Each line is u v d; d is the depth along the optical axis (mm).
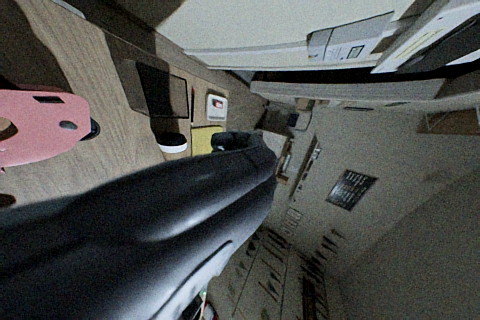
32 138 154
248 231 67
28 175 196
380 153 2186
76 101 164
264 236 3854
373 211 2463
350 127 2279
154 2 609
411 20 457
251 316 2457
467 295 1586
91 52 197
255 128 2803
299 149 2841
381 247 2455
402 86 1295
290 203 3361
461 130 1493
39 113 152
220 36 695
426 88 1246
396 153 2105
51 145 162
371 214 2493
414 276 1947
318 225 3109
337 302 2934
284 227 3688
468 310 1565
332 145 2486
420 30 392
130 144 261
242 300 2590
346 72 2138
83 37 191
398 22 467
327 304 2841
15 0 164
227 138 114
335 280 3271
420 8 436
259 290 2758
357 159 2352
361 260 2764
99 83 208
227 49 799
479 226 1653
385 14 446
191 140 382
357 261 2852
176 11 612
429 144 1949
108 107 222
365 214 2540
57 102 156
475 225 1675
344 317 2781
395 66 561
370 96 1398
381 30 452
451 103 1352
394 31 479
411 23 458
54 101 154
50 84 183
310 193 2988
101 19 729
